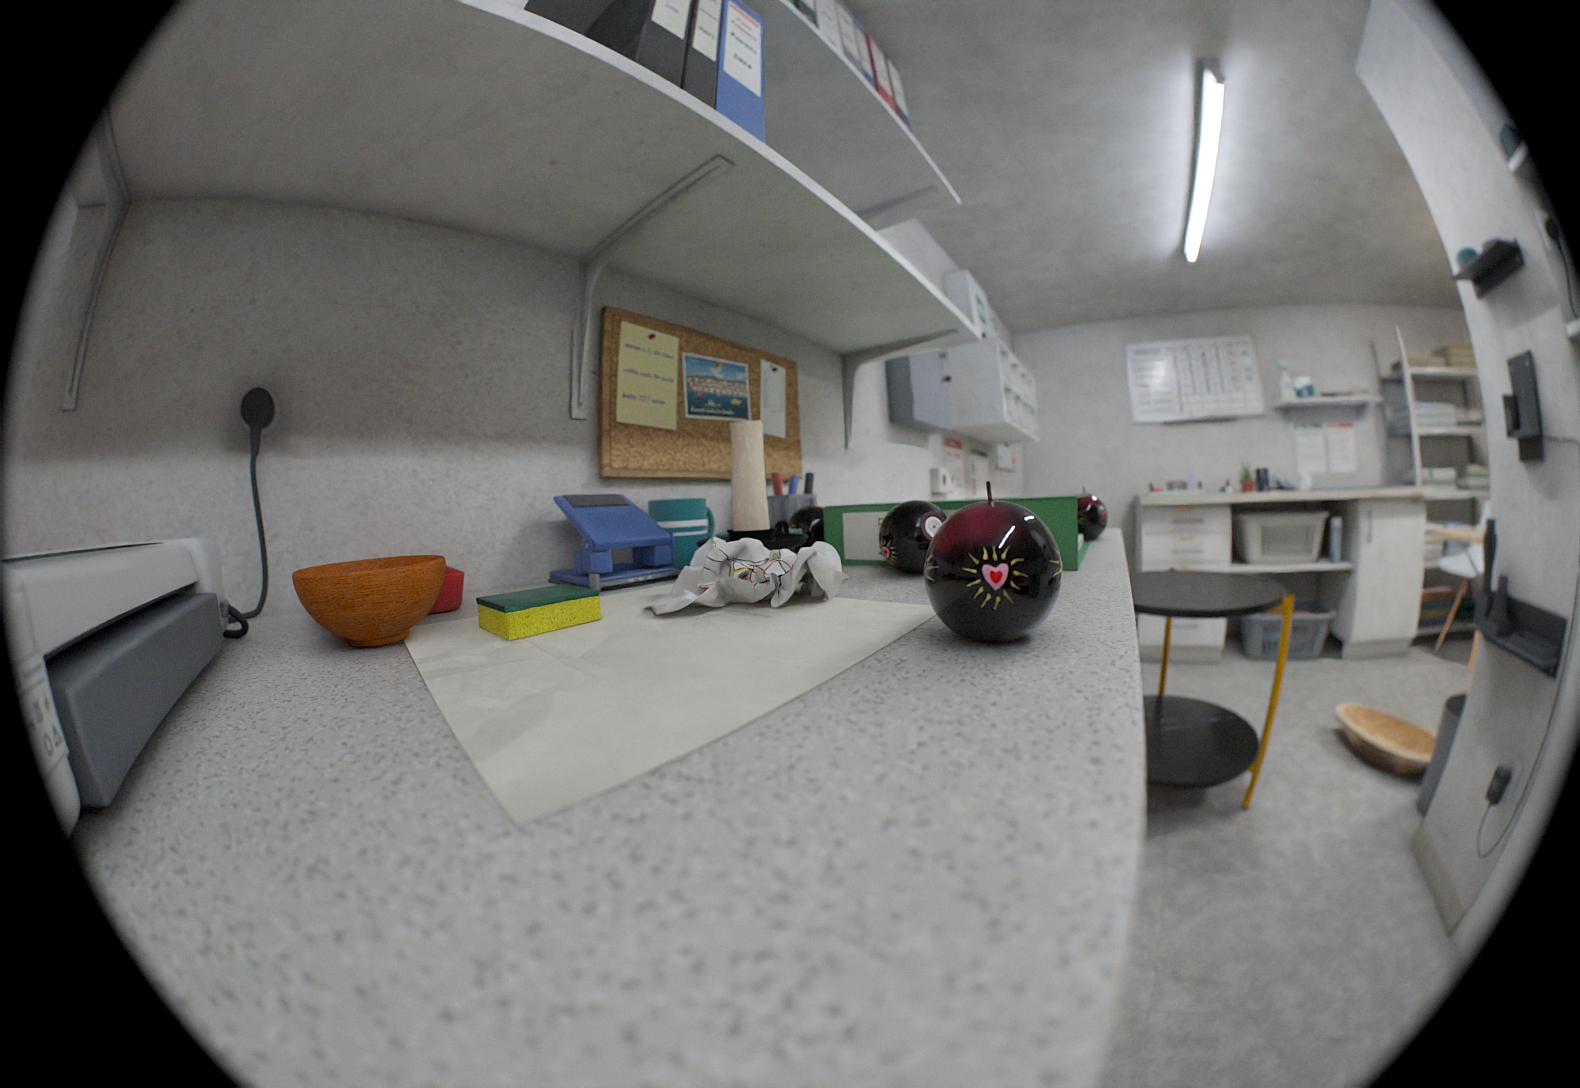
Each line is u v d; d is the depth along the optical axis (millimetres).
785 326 902
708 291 717
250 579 247
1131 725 128
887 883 80
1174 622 1919
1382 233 756
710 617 339
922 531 459
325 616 189
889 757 136
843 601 378
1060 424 2789
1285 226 1084
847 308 821
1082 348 2657
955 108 992
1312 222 971
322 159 211
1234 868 615
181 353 164
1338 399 1493
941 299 786
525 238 477
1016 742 134
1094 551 562
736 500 541
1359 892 291
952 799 109
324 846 58
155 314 123
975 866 81
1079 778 107
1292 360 1788
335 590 187
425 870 66
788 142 779
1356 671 1165
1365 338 1402
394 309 371
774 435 871
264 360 253
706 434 738
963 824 97
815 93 640
